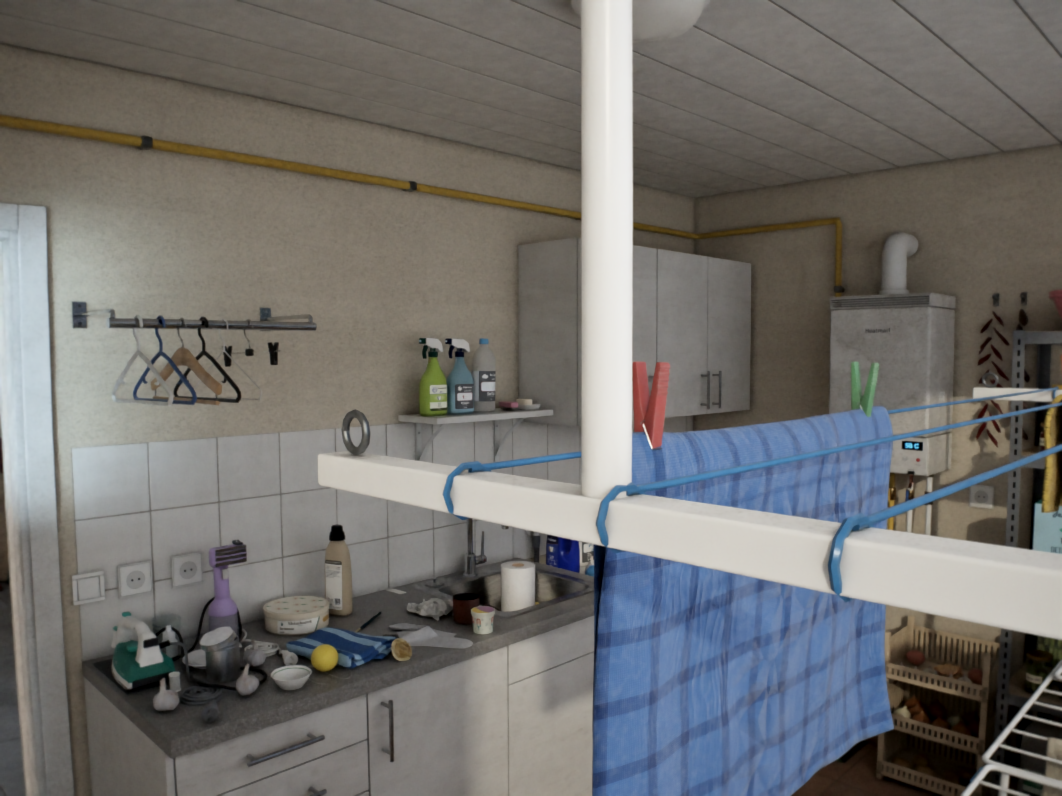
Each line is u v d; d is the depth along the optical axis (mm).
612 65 332
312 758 1990
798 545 277
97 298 2135
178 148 2216
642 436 513
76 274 2095
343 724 2051
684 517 310
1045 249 2977
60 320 2073
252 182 2429
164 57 2073
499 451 3172
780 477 611
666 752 535
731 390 3759
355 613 2573
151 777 1800
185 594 2337
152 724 1775
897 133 2825
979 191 3131
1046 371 2990
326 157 2602
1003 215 3074
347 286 2680
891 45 2005
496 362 3165
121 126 2155
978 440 3180
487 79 2289
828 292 3599
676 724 547
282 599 2501
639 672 508
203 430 2357
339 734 2043
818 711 693
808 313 3672
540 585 3053
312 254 2584
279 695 1942
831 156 3176
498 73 2240
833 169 3402
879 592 258
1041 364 3001
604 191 335
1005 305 3087
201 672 2079
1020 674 2942
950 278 3227
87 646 2149
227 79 2256
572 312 3028
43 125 1973
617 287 338
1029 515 3058
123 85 2152
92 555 2152
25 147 1993
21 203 1994
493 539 3193
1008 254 3069
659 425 516
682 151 3118
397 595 2768
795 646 647
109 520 2180
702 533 305
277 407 2521
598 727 495
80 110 2080
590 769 2759
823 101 2475
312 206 2576
